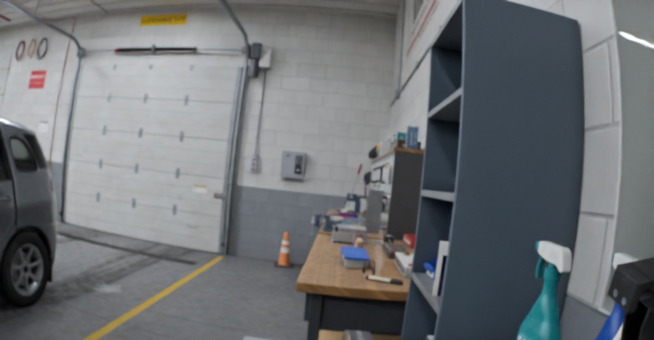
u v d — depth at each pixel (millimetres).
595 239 739
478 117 836
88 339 2076
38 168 2454
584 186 817
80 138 5625
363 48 5623
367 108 5596
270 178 5598
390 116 5520
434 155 1218
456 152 1217
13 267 2069
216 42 5677
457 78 1223
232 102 5575
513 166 831
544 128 831
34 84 5750
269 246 5571
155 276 3873
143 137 5594
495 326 821
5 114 5762
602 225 719
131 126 5605
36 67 5766
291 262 5558
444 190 1214
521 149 831
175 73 5611
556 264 582
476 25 842
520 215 827
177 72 5611
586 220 790
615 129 697
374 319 1292
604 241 702
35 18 4243
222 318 3051
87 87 5648
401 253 1747
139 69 5630
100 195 5587
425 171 1217
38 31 5792
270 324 3085
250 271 4778
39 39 5785
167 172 5569
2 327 1739
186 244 5532
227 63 5663
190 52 5683
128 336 2310
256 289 4044
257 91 5639
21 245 2172
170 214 5550
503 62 838
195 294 3548
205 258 5109
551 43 837
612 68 703
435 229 1211
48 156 5703
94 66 5657
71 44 5754
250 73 5475
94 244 4663
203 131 5573
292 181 5590
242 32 5149
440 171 1216
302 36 5648
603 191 731
